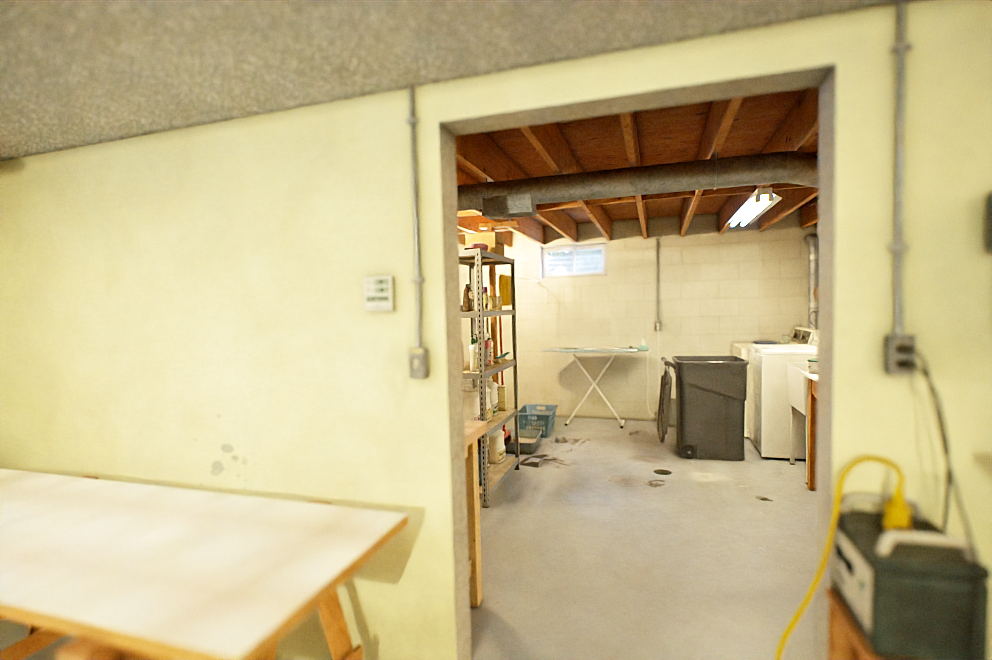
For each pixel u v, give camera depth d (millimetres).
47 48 1405
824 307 1480
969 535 1084
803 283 5565
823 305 1489
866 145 1350
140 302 2175
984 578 1065
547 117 1700
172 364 2142
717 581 2580
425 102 1723
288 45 1433
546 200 2923
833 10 1330
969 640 1080
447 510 1794
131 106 1815
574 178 2834
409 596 1863
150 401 2194
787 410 4438
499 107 1646
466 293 3630
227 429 2073
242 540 1480
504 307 6618
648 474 4216
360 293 1845
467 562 1935
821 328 1509
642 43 1478
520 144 3137
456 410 1843
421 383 1794
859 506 1408
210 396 2090
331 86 1705
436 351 1768
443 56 1523
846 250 1380
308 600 1170
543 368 6511
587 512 3484
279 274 1948
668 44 1482
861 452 1399
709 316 5876
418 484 1822
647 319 6087
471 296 3648
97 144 2195
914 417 1356
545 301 6449
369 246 1822
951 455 1336
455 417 1833
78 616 1122
